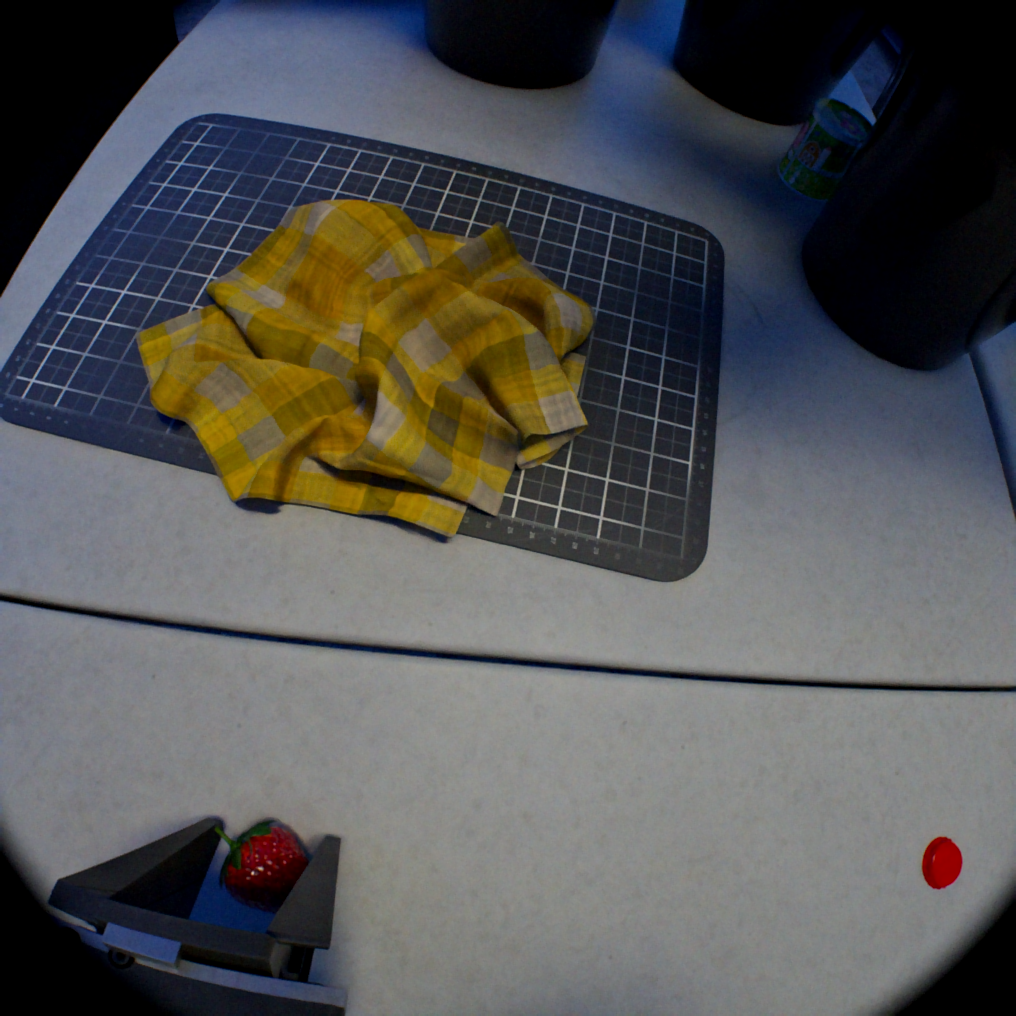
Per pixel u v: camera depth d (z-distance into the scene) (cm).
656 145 45.1
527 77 44.1
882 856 27.2
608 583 30.4
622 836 25.9
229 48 42.8
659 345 36.5
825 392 37.9
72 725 23.6
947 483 36.9
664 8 56.3
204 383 28.2
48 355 29.6
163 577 26.8
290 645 26.8
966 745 30.2
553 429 30.5
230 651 26.1
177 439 29.1
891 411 38.4
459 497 28.9
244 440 29.5
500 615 28.8
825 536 33.7
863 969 24.8
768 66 43.8
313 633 27.1
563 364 34.6
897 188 31.0
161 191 35.2
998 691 33.4
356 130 40.4
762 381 37.2
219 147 37.4
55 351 29.8
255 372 28.9
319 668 26.5
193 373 27.5
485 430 30.0
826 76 44.2
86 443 28.5
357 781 25.0
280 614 27.1
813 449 35.9
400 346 30.1
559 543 30.4
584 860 25.3
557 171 41.8
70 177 71.0
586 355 35.3
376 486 29.8
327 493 29.3
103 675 24.7
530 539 30.3
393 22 47.1
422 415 29.8
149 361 30.4
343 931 22.6
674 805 26.8
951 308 33.3
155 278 32.6
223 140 37.8
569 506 31.3
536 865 24.9
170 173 35.9
